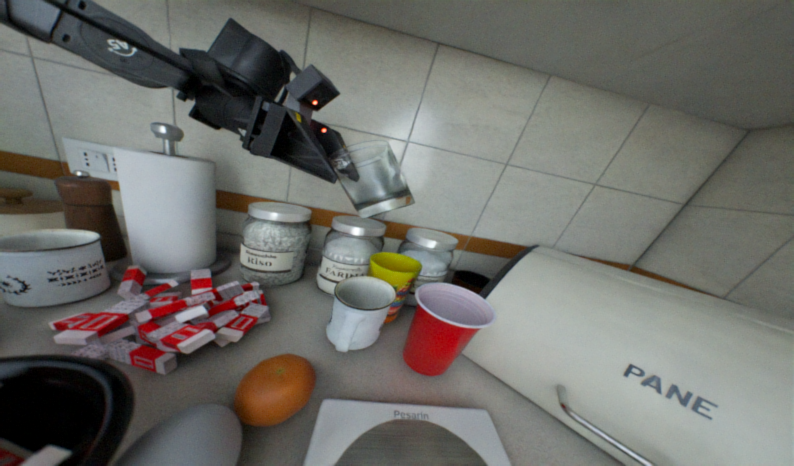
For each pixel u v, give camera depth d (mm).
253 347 261
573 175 456
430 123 407
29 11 178
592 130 422
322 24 345
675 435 196
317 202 460
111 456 107
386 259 376
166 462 120
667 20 240
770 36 235
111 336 214
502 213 485
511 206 479
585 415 229
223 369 229
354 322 242
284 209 364
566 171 452
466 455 179
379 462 163
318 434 173
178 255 344
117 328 223
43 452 99
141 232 314
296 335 292
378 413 197
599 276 324
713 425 189
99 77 362
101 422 118
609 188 471
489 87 388
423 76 378
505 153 434
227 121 265
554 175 457
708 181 467
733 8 215
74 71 358
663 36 261
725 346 221
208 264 391
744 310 286
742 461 176
